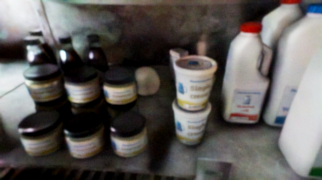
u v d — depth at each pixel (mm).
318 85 328
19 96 650
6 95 656
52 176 383
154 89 618
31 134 409
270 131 494
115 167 407
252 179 383
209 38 769
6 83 725
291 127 394
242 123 518
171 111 565
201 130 435
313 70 340
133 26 781
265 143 460
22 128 415
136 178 372
